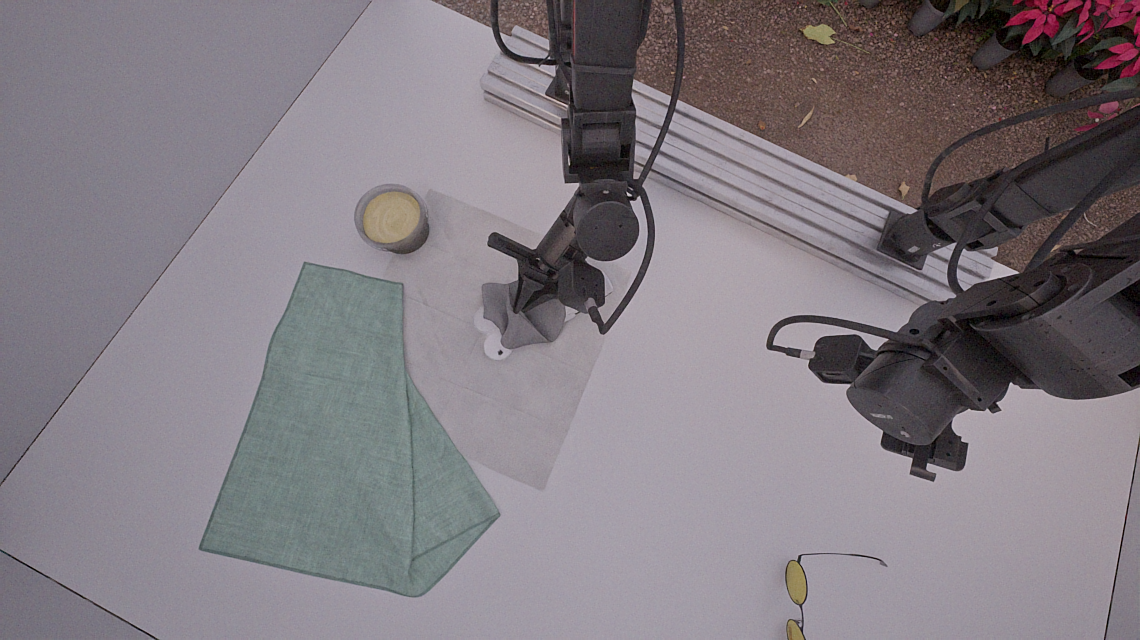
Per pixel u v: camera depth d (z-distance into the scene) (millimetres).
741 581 515
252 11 514
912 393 279
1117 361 215
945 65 1824
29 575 471
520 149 623
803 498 539
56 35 376
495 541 510
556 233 445
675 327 578
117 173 463
